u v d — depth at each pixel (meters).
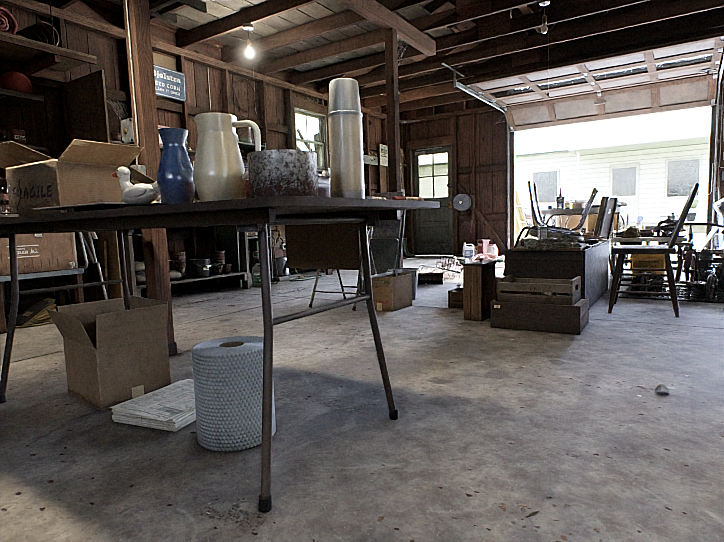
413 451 1.451
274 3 4.440
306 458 1.430
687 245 3.793
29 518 1.176
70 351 2.017
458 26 6.965
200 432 1.526
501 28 5.127
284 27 5.109
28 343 3.056
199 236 5.527
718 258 4.451
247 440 1.500
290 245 1.969
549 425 1.599
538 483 1.254
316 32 4.957
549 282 3.163
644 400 1.784
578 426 1.584
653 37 5.431
